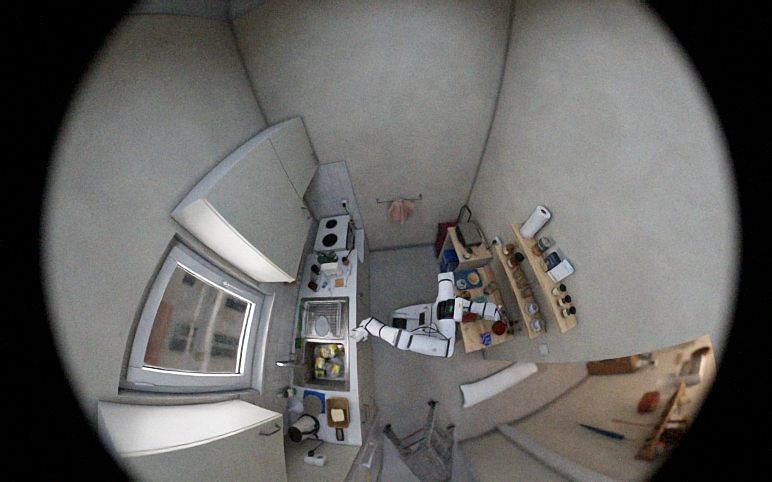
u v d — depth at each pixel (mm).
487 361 1557
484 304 993
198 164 453
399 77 844
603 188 377
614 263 352
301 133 1018
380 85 887
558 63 326
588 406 530
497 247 1220
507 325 1156
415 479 742
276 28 406
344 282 1433
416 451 650
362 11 440
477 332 1204
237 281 773
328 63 705
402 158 1427
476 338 1174
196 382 300
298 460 392
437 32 564
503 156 1103
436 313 971
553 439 462
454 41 605
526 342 949
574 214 576
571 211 593
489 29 483
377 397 1435
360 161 1414
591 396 620
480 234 1570
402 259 2564
